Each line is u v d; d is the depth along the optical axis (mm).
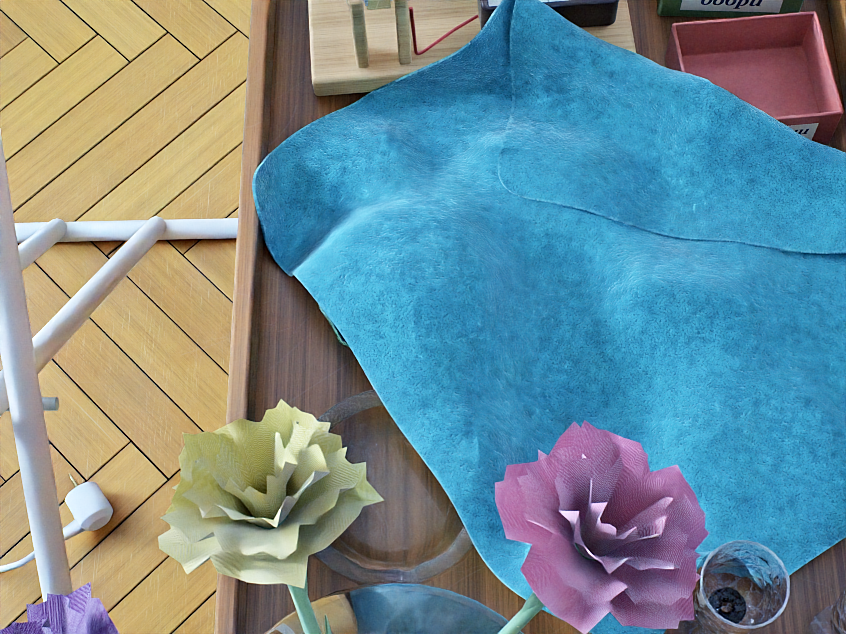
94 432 1394
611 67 794
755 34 832
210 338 1435
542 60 809
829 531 699
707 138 784
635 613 358
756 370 738
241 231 774
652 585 358
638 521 365
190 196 1509
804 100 830
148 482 1370
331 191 802
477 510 693
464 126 828
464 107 835
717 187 792
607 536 355
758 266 767
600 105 816
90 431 1395
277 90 847
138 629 1307
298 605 430
